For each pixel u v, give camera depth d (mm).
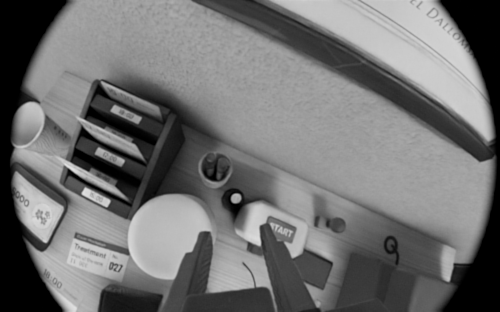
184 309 65
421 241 486
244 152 458
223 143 450
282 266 134
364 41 131
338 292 414
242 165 443
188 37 206
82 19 231
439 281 294
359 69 147
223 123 364
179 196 264
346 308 82
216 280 377
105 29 238
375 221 473
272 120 292
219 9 145
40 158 362
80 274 330
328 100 213
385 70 141
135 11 194
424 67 127
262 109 276
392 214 452
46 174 358
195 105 342
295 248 288
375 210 472
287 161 409
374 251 453
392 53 129
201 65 241
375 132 228
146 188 327
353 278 395
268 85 229
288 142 334
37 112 310
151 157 320
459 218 330
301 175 451
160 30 210
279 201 439
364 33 126
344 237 448
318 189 464
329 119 241
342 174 365
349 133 250
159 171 355
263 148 396
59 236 338
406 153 238
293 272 127
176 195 264
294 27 137
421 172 259
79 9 213
